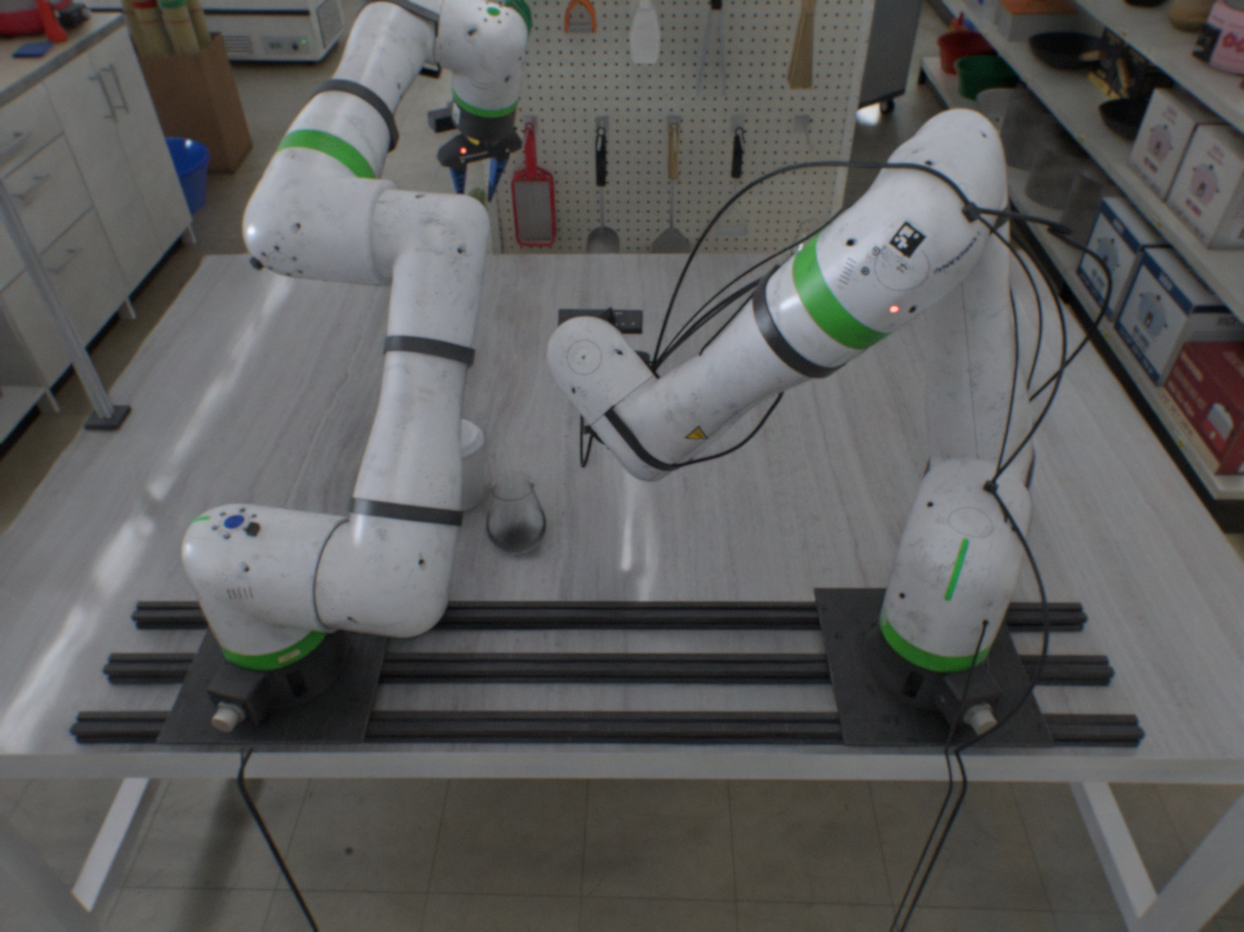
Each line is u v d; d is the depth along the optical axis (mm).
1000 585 1015
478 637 1281
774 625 1277
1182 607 1311
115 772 1198
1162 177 2880
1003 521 1048
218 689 1094
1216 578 1353
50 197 2949
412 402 1029
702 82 2106
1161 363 2790
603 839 1899
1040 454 1568
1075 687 1210
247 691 1092
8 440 2866
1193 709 1184
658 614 1270
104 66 3234
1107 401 1679
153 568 1387
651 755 1144
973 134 930
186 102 4232
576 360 1122
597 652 1259
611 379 1122
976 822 1922
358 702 1159
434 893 1820
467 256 1052
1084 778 1185
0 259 2727
